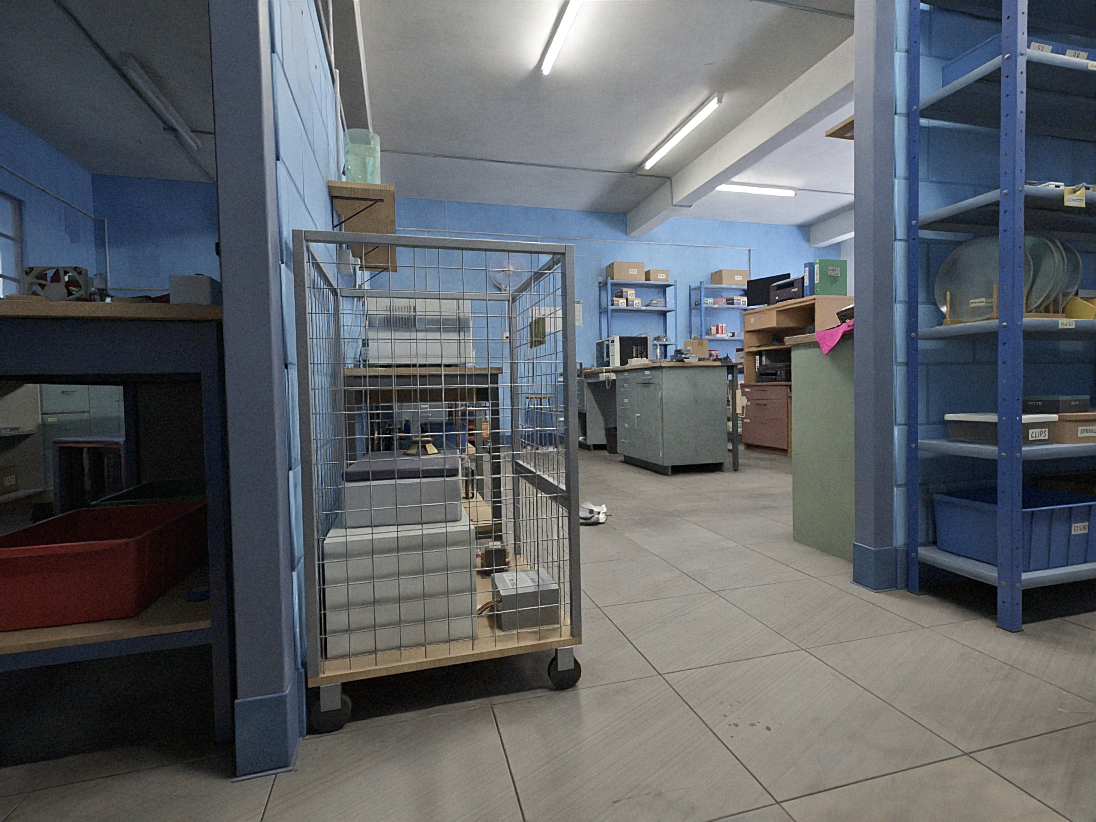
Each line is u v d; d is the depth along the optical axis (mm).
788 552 2140
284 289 1020
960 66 1570
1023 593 1692
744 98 4039
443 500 1261
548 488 1382
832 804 861
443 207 6045
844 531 2036
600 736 1037
